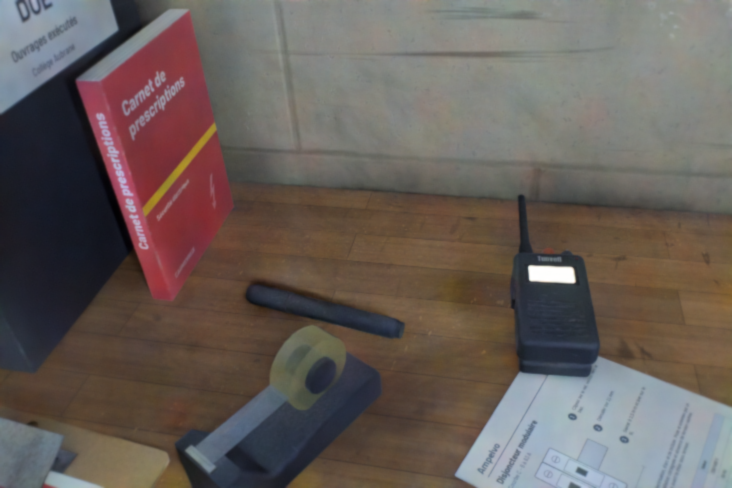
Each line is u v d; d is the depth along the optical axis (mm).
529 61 585
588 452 434
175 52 550
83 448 459
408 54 606
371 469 435
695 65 557
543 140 630
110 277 612
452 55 597
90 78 456
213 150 635
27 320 508
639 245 602
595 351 463
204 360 522
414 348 518
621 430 445
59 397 501
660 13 537
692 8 530
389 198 689
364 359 512
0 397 505
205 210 629
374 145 674
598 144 620
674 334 512
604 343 510
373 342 526
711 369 483
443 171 675
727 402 459
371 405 477
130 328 557
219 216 661
